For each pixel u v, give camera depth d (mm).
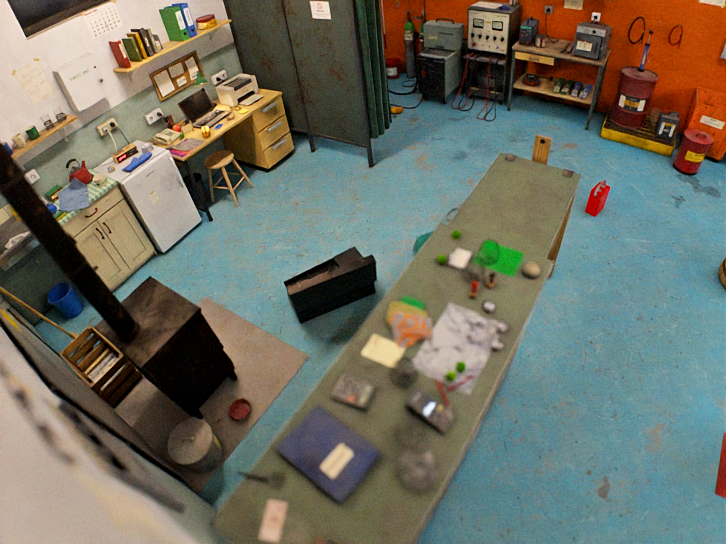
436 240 2154
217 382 2610
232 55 4156
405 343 1754
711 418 2226
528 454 2269
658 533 1867
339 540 1267
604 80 4473
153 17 3281
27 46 2542
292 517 1328
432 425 1492
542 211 2242
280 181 4321
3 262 2633
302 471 1436
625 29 3969
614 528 1927
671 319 2739
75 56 2870
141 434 2557
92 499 711
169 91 3703
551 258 2984
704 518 1866
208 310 3232
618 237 3328
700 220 3367
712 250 3120
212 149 4416
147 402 2717
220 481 2326
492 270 1982
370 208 3872
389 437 1495
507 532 2001
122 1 2997
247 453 2436
